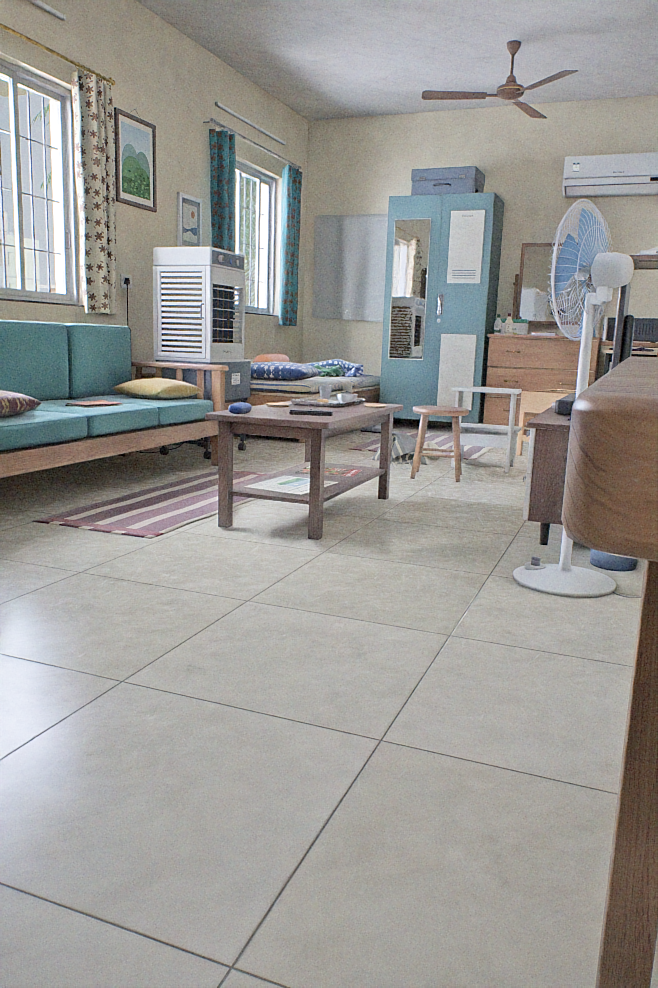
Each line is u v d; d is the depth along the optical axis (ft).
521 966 3.144
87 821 3.979
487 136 21.877
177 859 3.715
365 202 23.474
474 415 21.685
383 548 9.432
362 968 3.107
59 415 10.949
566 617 7.236
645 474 0.372
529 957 3.192
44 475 13.416
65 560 8.491
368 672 5.886
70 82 14.075
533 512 9.664
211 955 3.146
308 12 15.838
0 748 4.643
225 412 10.041
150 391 13.722
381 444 12.204
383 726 5.067
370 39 17.142
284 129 22.257
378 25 16.368
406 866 3.721
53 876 3.570
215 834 3.911
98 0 14.539
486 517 11.324
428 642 6.516
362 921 3.358
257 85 20.525
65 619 6.755
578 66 18.350
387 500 12.296
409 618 7.068
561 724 5.176
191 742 4.786
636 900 2.783
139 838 3.860
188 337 15.311
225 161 18.529
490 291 21.372
